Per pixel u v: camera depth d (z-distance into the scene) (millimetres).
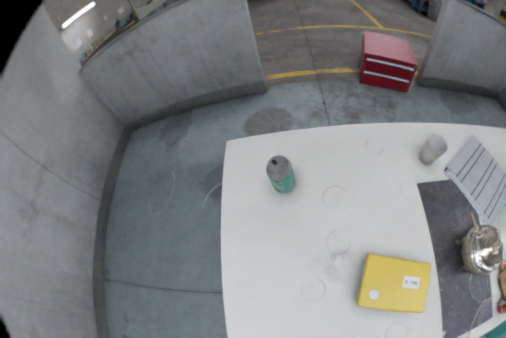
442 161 606
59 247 741
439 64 1477
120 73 1105
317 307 475
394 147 632
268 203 585
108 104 1338
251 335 451
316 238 541
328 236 541
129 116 1611
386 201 567
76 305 751
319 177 606
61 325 490
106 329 987
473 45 1149
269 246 540
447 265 482
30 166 460
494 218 512
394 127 663
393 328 437
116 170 1585
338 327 452
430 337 411
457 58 1355
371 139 647
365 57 1493
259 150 653
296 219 563
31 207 476
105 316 1046
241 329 458
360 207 565
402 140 642
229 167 637
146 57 1096
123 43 863
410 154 620
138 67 1146
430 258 497
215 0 866
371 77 1683
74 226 958
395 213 552
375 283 428
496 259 362
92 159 1224
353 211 562
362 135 654
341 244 532
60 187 819
